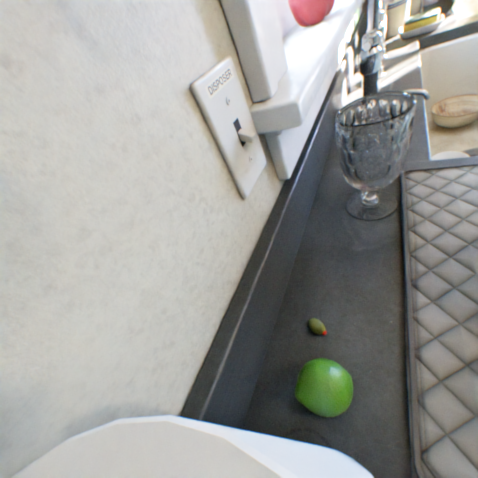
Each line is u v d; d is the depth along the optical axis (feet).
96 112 0.398
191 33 0.573
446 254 0.903
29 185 0.329
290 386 0.814
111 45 0.413
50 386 0.365
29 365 0.341
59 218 0.362
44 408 0.360
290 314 0.987
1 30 0.296
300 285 1.061
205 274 0.676
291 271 1.128
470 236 0.917
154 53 0.488
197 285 0.649
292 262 1.126
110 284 0.437
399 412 0.675
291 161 1.066
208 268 0.687
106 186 0.420
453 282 0.830
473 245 0.890
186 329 0.622
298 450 0.217
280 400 0.797
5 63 0.301
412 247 0.969
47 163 0.345
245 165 0.791
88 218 0.398
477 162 1.164
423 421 0.631
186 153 0.583
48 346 0.360
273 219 0.982
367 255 1.041
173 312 0.578
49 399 0.365
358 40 2.694
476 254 0.865
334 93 1.726
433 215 1.033
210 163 0.665
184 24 0.553
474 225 0.940
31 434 0.348
